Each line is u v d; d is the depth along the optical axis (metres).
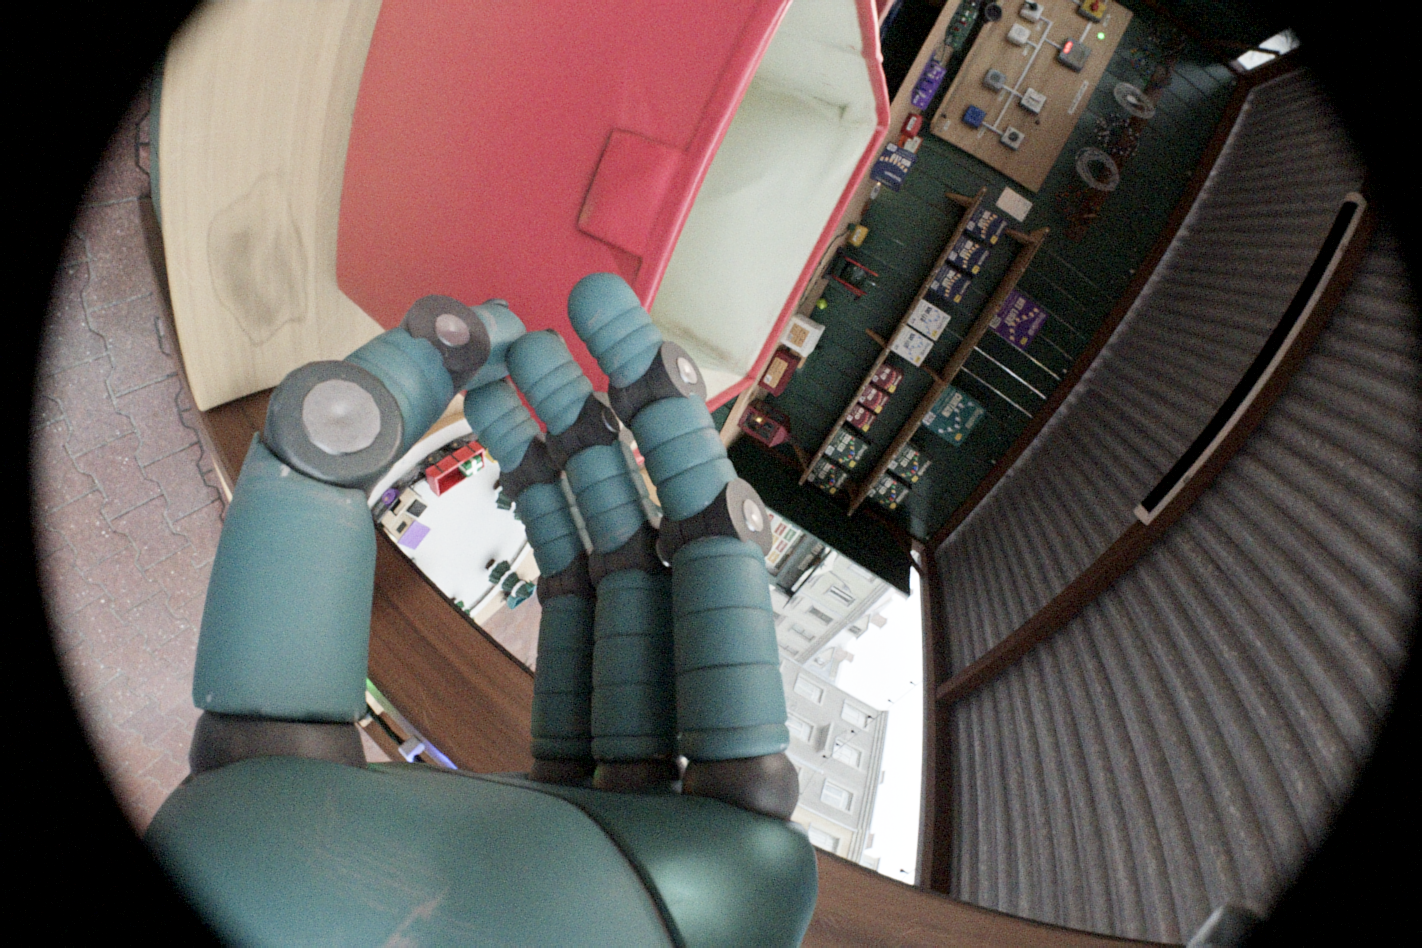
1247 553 0.650
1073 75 1.168
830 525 2.215
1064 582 1.301
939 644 1.770
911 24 1.359
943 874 0.900
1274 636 0.491
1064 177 1.421
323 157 0.172
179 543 0.611
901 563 2.217
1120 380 1.460
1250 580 0.605
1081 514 1.379
